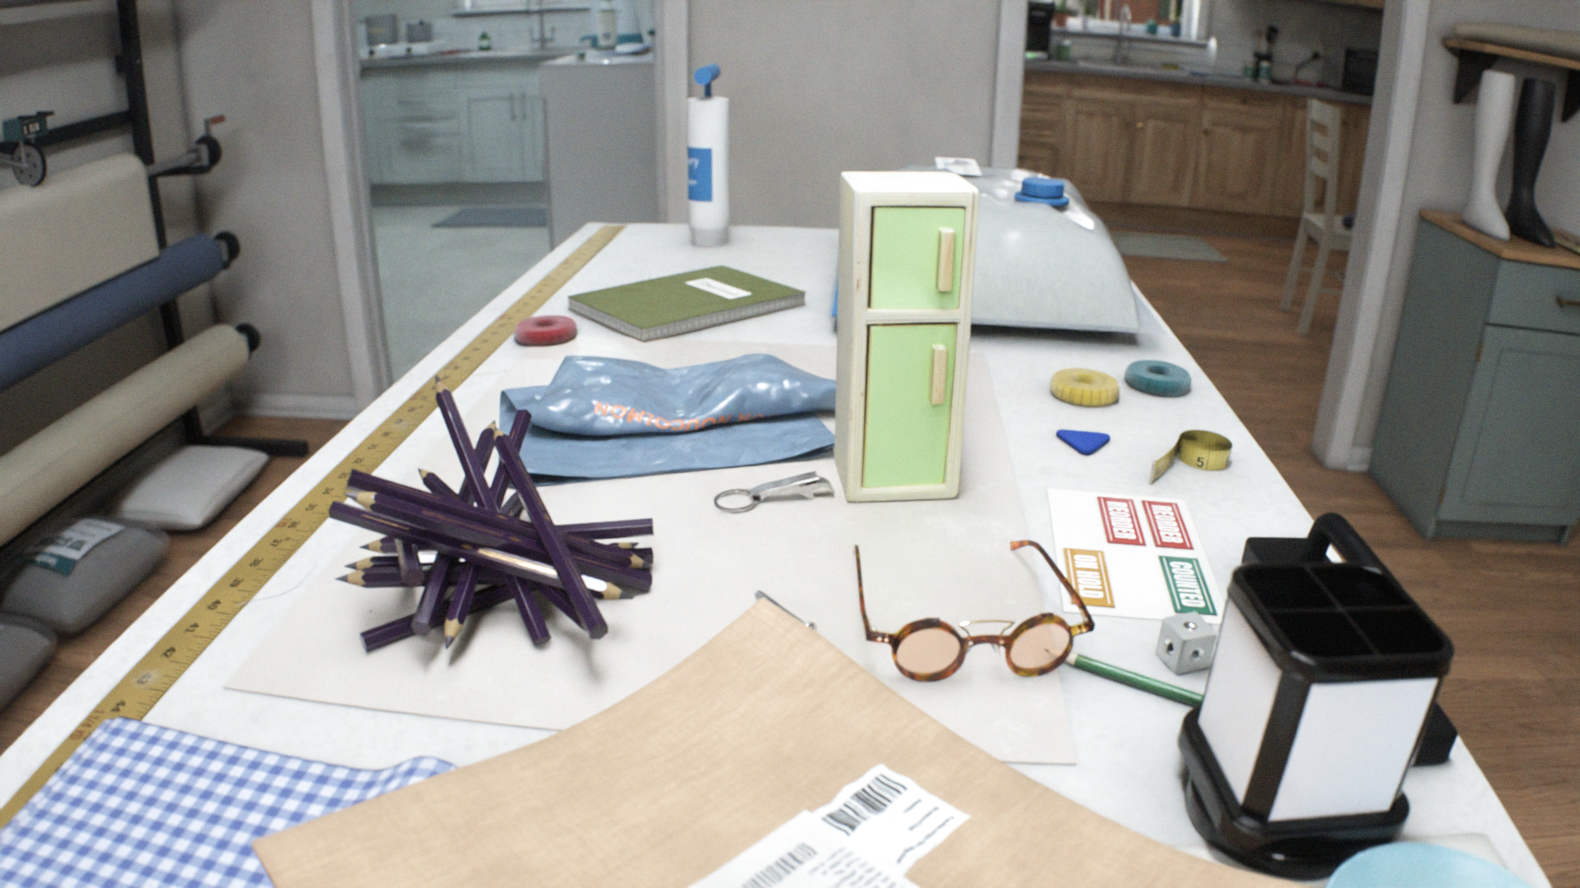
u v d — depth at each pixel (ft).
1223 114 18.013
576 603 1.696
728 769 1.502
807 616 1.898
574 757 1.505
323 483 2.360
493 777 1.427
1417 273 8.476
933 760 1.521
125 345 8.531
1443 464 7.966
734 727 1.582
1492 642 6.797
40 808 1.320
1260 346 12.899
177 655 1.719
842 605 1.933
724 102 4.232
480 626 1.843
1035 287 3.301
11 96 6.716
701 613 1.901
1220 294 15.128
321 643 1.772
